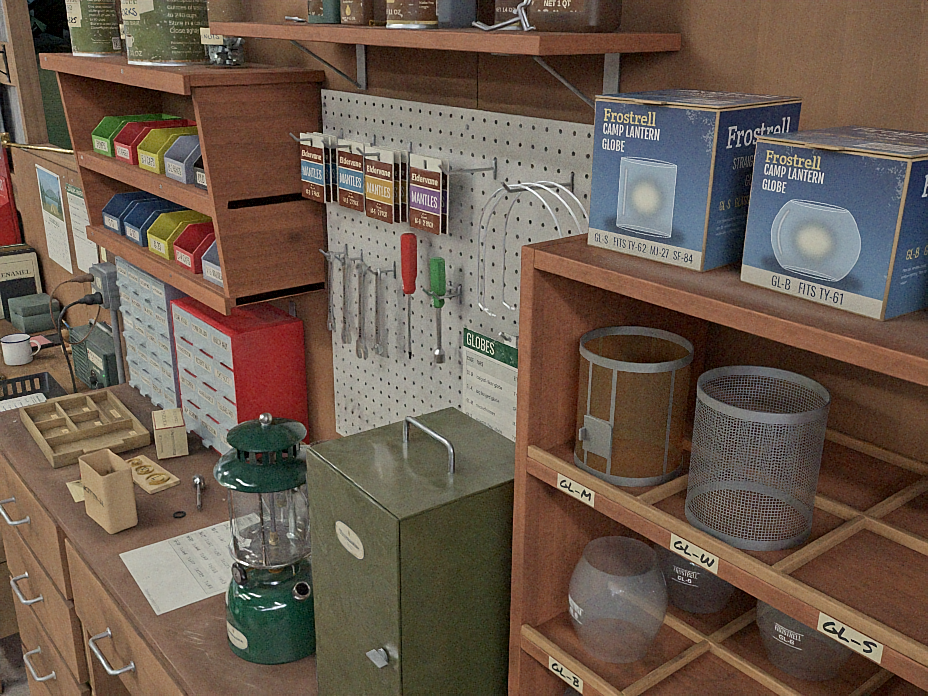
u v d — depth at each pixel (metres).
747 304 0.720
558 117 1.223
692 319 1.077
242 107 1.579
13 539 2.138
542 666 1.077
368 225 1.600
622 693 0.930
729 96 0.843
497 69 1.295
